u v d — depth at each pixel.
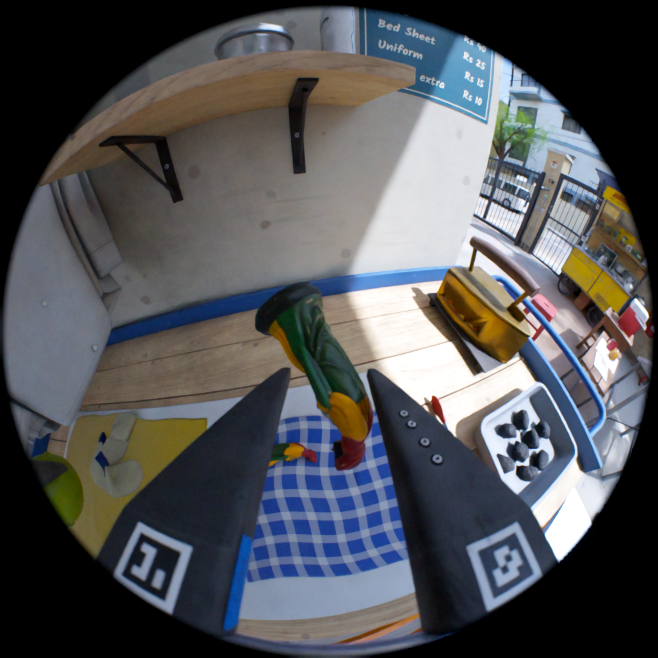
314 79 0.115
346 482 0.250
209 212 0.335
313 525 0.207
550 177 1.699
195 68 0.062
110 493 0.175
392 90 0.138
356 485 0.245
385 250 0.514
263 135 0.252
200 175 0.273
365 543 0.186
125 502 0.177
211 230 0.366
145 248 0.333
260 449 0.058
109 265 0.255
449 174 0.360
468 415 0.313
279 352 0.425
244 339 0.452
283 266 0.486
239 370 0.396
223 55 0.076
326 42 0.094
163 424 0.296
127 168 0.195
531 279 0.250
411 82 0.107
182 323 0.482
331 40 0.089
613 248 1.010
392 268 0.567
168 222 0.316
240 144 0.254
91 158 0.095
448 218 0.461
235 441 0.059
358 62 0.089
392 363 0.400
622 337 0.681
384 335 0.449
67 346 0.154
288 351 0.112
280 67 0.086
